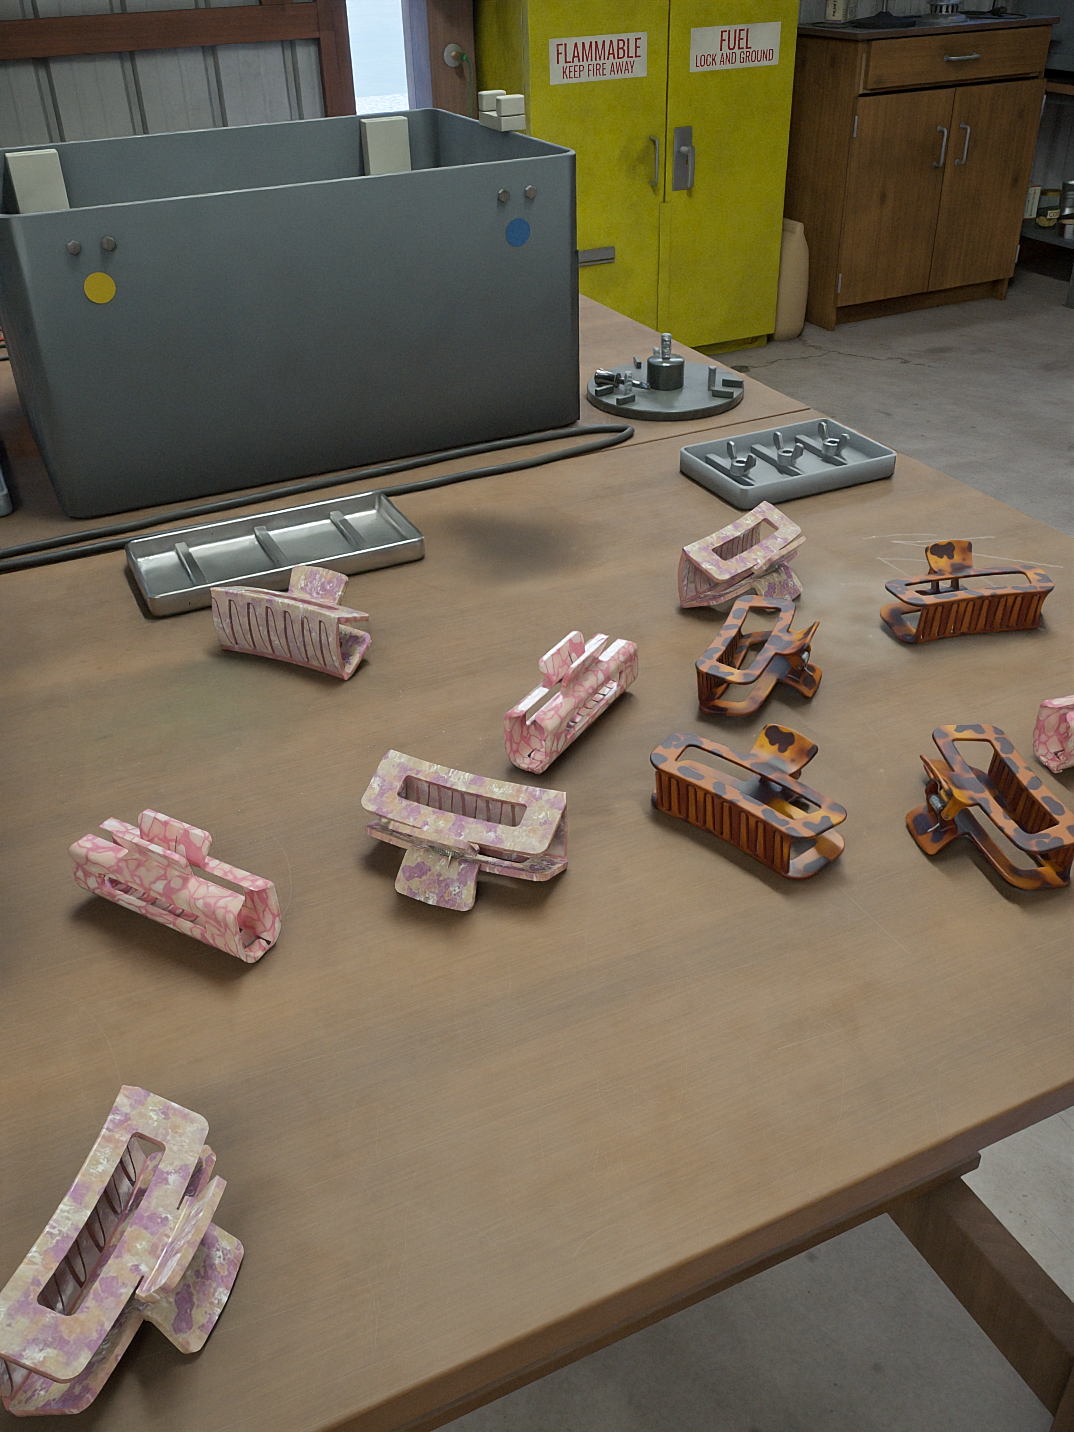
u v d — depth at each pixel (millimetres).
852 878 612
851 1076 510
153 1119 454
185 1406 405
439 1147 487
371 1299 434
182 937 590
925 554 907
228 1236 446
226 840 651
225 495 1035
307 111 3730
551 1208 463
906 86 3967
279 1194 471
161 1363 417
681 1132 489
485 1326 425
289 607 774
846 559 904
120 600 882
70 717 755
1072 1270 1365
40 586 904
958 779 627
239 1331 426
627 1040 529
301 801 678
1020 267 4941
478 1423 1246
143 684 785
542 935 585
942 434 3459
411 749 716
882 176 4064
